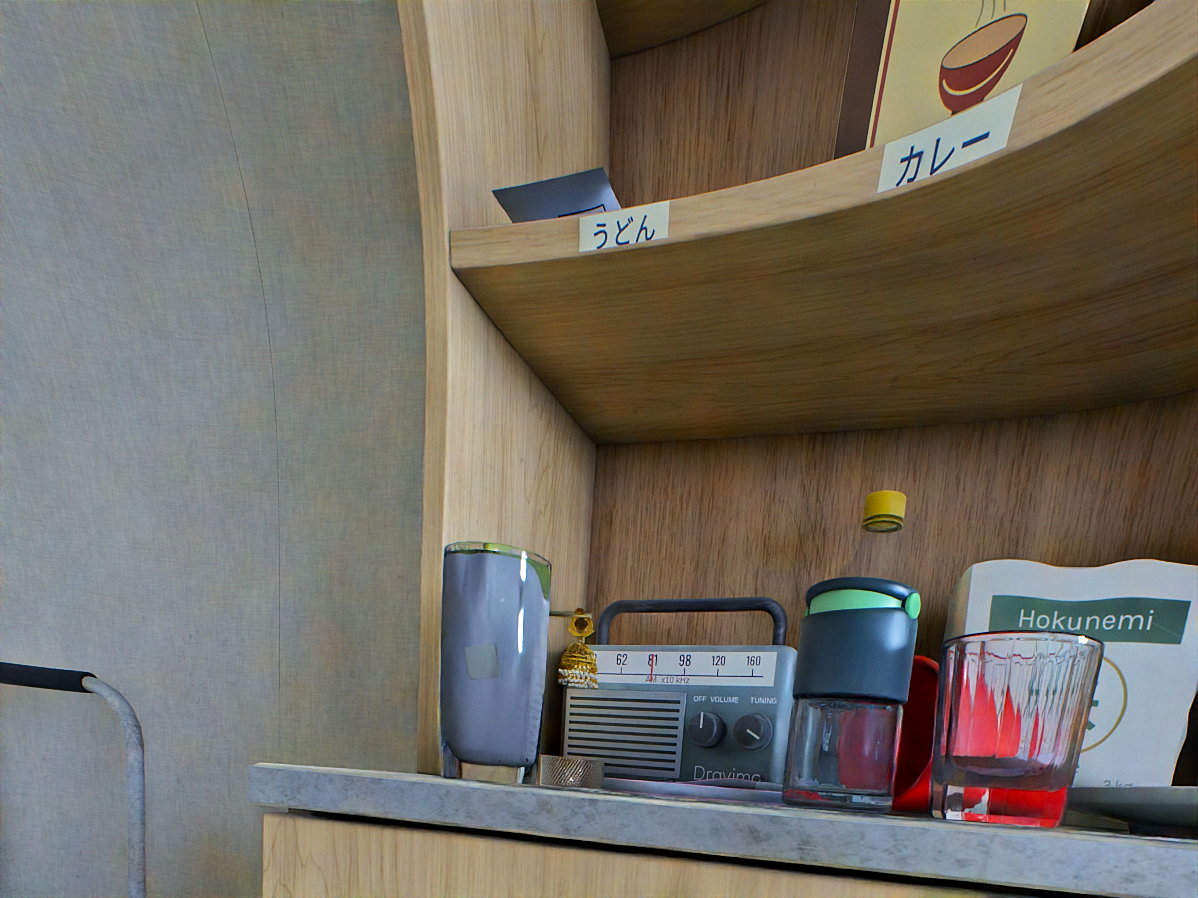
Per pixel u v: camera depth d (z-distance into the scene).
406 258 0.845
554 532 0.732
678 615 0.789
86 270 0.963
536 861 0.413
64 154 0.946
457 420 0.571
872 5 0.507
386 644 0.910
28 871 1.132
